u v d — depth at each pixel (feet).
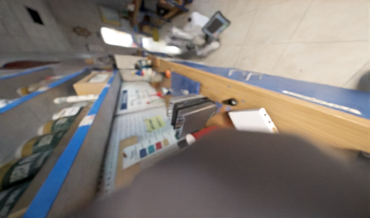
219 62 4.741
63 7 12.281
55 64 6.429
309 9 2.241
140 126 2.127
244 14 3.452
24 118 1.421
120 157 1.430
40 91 1.770
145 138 1.851
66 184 0.707
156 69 3.466
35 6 9.680
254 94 0.721
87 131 1.093
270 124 0.613
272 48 2.920
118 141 1.720
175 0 6.325
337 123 0.434
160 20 9.513
